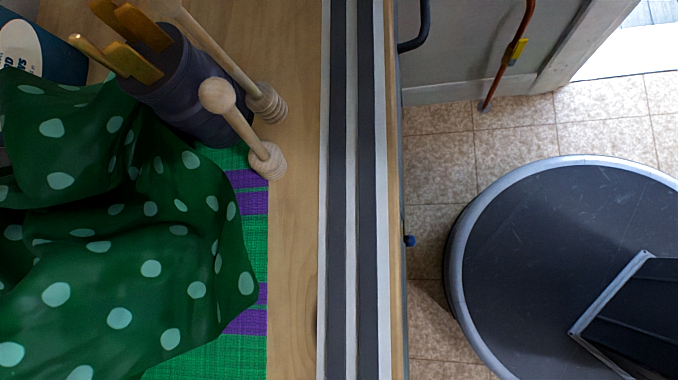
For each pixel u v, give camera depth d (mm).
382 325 179
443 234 1027
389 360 174
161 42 159
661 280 570
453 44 811
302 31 227
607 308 643
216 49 150
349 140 203
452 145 1068
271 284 201
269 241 206
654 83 947
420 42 317
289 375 188
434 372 965
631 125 944
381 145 197
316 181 205
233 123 126
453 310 815
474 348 731
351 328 183
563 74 924
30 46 234
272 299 199
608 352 577
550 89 1009
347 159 201
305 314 192
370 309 177
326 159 204
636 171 700
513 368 694
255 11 241
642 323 536
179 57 158
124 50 139
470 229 766
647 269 627
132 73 150
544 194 738
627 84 966
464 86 994
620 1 650
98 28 283
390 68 205
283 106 212
